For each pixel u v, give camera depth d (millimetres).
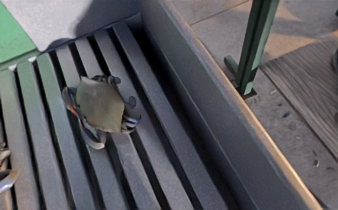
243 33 1510
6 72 414
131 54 391
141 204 291
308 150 1162
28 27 375
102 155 325
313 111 1001
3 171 313
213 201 281
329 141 942
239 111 210
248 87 1276
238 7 1606
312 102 1017
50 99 376
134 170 310
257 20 967
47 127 362
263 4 874
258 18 960
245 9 1590
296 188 178
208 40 1527
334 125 965
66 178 415
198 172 297
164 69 433
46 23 380
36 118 365
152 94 353
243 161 248
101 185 308
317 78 1060
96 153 327
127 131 322
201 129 363
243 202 316
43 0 351
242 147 233
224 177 356
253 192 260
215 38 1525
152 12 336
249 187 266
